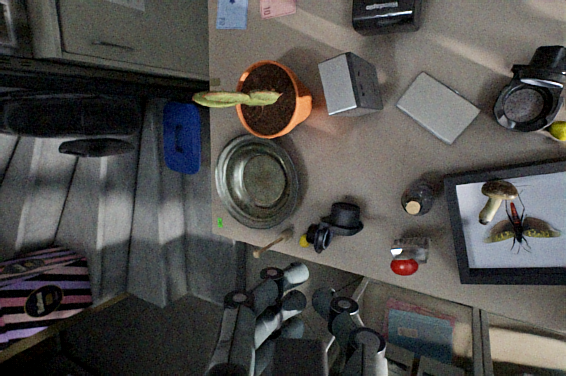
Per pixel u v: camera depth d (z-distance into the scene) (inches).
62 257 65.69
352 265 21.53
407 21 15.28
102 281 69.39
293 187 21.09
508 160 16.12
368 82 16.26
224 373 4.23
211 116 24.59
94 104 39.05
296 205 22.63
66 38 35.93
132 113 42.58
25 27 36.14
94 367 122.39
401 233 19.49
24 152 53.72
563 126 14.28
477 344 37.83
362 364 5.33
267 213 23.52
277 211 22.93
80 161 59.97
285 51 20.59
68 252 67.96
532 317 17.08
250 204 24.33
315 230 20.29
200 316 85.73
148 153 62.19
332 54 19.20
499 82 15.63
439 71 16.74
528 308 17.08
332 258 22.15
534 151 15.54
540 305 16.79
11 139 53.40
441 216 18.19
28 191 56.83
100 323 112.84
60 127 35.89
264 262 71.24
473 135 16.62
